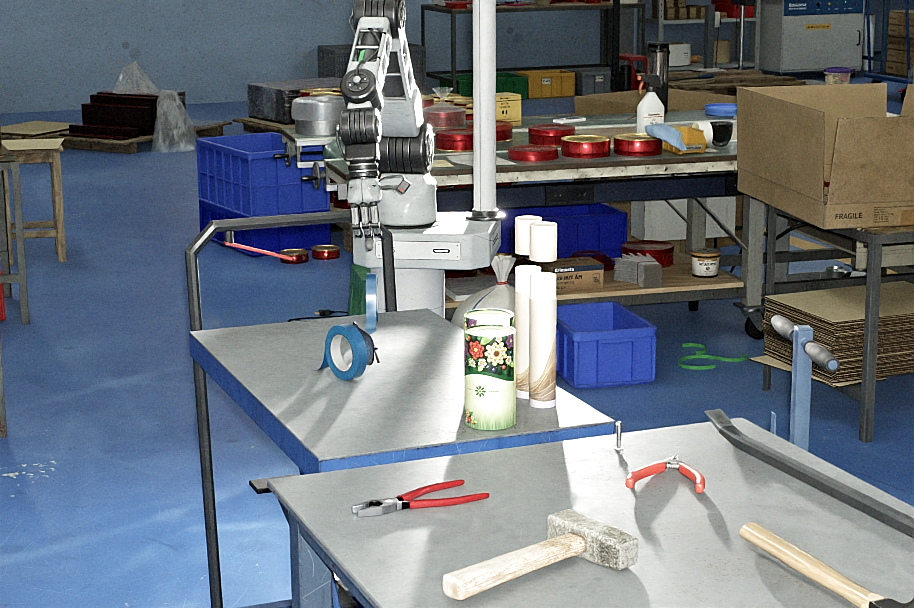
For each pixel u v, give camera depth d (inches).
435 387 118.57
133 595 164.20
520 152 230.25
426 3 573.24
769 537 87.72
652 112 239.67
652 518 93.45
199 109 537.08
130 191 388.90
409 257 151.00
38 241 333.27
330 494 97.59
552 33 592.09
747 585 84.33
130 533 180.18
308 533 96.45
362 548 89.49
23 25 527.51
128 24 539.01
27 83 531.58
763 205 250.52
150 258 316.83
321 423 110.70
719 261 273.73
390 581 85.17
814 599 82.60
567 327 231.77
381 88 138.16
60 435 213.14
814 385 232.13
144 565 171.54
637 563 87.20
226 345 130.07
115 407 224.64
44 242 332.26
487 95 154.09
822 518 93.25
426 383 119.55
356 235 136.24
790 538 90.41
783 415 218.96
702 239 271.67
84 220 354.51
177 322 269.14
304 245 321.28
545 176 227.97
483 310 114.74
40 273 304.94
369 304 134.68
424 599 82.96
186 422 218.00
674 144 233.04
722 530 91.62
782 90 230.01
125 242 331.65
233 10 550.15
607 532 86.76
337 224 324.89
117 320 270.71
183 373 240.38
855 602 80.89
